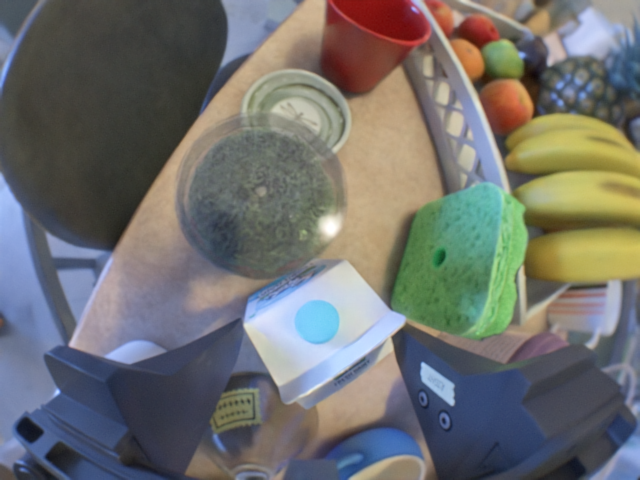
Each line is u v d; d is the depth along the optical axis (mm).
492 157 164
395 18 197
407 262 194
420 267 172
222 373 86
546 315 201
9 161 107
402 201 219
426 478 144
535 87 202
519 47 198
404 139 236
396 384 177
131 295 180
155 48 281
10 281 230
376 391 175
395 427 165
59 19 133
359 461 120
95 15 173
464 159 230
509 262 104
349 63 196
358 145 229
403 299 175
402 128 239
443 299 132
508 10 279
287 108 222
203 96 428
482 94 228
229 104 228
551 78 172
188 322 180
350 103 240
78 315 914
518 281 139
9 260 237
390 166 227
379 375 179
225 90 232
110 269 183
